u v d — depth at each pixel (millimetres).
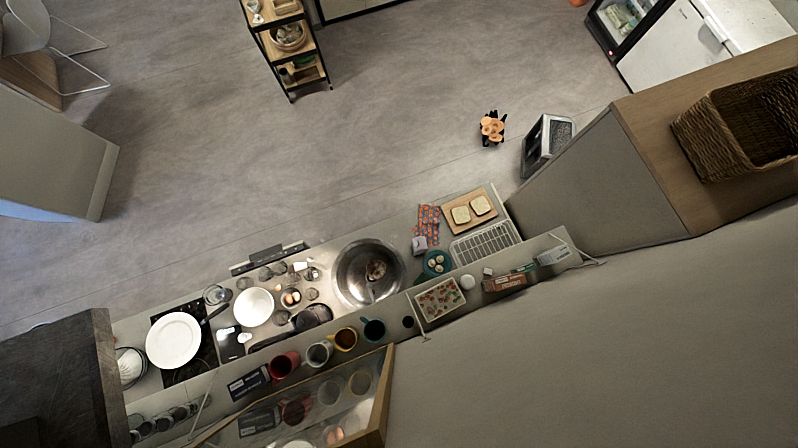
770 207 796
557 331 507
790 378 207
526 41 3149
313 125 2854
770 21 2199
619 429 225
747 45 2141
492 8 3243
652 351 317
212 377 1076
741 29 2174
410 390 517
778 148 858
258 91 2928
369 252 1820
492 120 2731
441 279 1179
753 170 711
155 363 1449
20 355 816
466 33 3155
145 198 2644
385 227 1707
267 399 959
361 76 2998
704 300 390
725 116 879
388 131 2858
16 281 2451
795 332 253
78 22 3071
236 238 2578
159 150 2756
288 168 2744
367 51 3071
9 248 2512
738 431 183
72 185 2366
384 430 380
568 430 248
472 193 1752
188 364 1509
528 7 3258
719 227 811
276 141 2805
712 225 804
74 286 2452
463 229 1699
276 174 2727
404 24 3163
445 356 647
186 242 2560
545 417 279
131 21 3090
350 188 2712
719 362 255
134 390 1479
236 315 1508
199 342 1476
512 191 2742
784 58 943
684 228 825
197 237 2572
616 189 994
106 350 848
